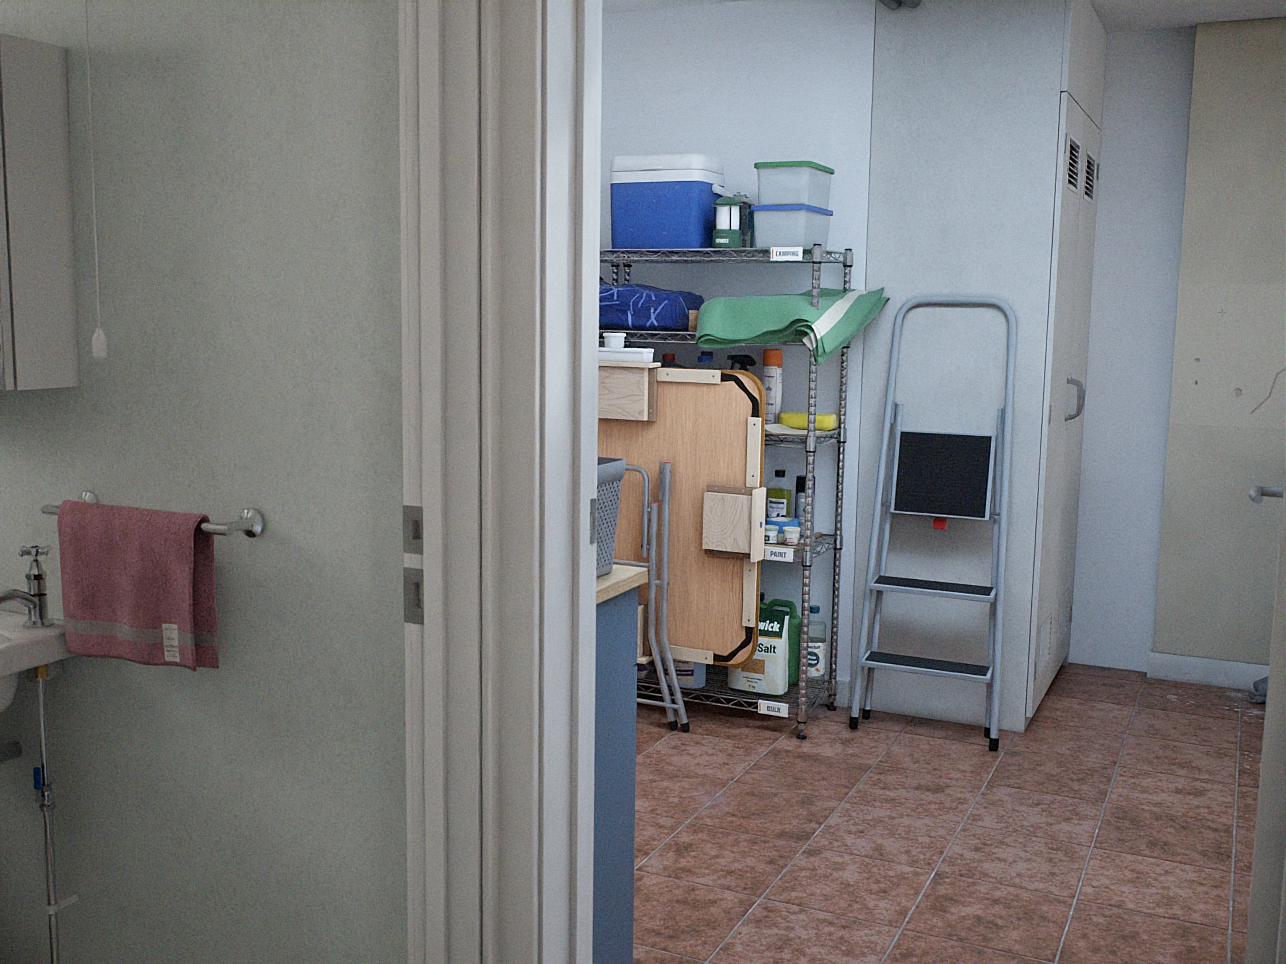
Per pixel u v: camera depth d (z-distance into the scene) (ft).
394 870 6.404
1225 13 14.217
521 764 5.933
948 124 13.190
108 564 6.605
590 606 6.261
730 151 14.223
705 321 13.065
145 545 6.450
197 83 6.366
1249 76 14.539
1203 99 14.766
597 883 7.327
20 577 7.334
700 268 14.535
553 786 6.046
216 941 6.995
